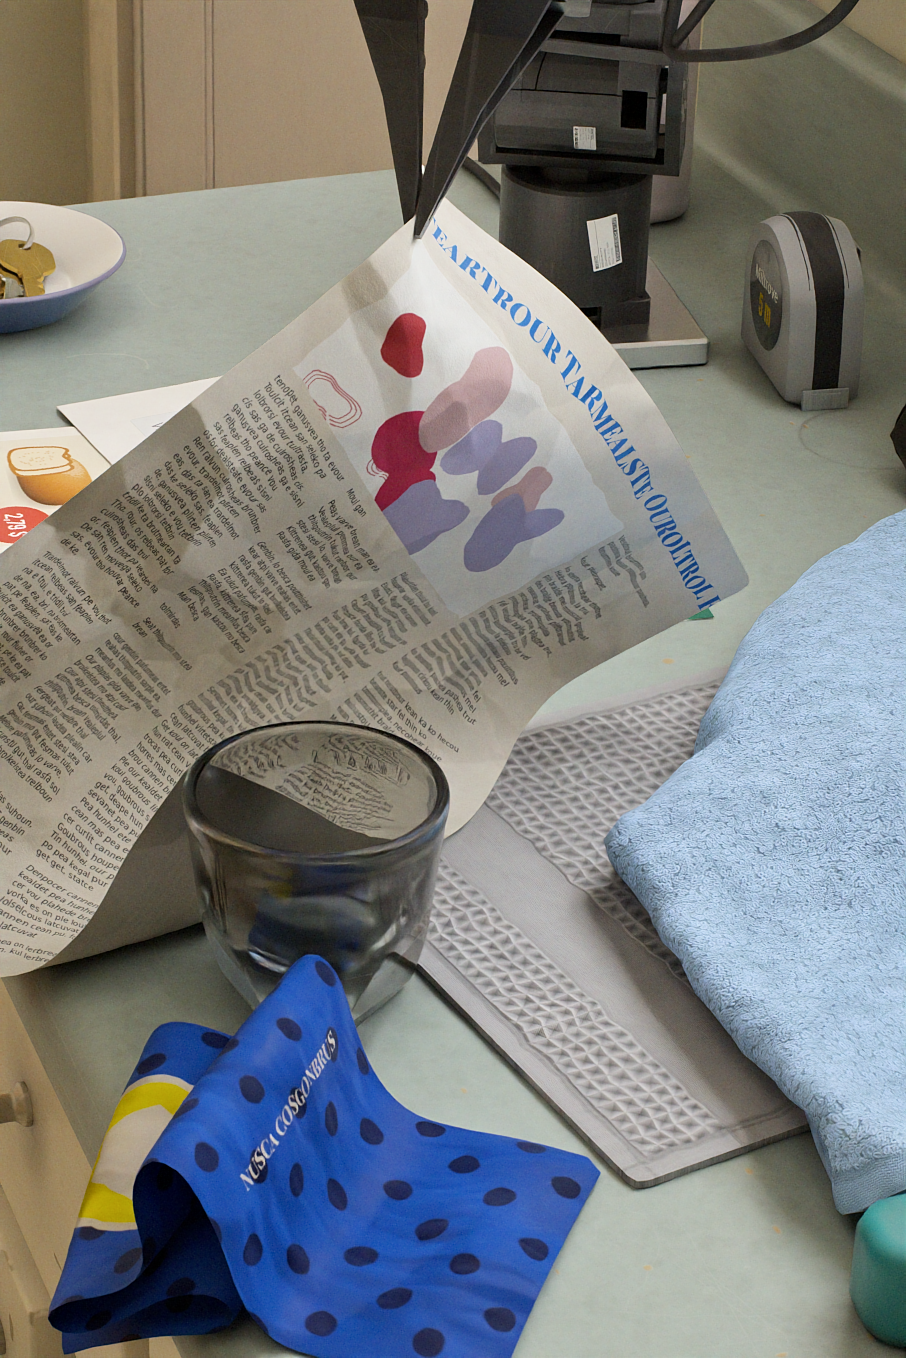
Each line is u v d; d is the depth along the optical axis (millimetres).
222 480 902
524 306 934
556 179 1299
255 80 2255
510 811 1010
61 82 2654
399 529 945
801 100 1445
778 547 1178
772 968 900
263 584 940
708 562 1032
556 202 1289
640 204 1302
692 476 994
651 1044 905
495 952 943
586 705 1069
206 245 1414
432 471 932
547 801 1016
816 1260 830
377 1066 897
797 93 1448
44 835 962
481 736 1036
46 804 960
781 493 1217
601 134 1256
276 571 938
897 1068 871
